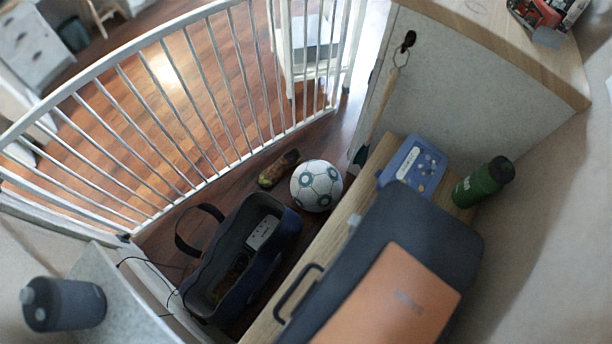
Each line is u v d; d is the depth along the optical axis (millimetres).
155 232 1017
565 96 338
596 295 166
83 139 1232
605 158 238
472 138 593
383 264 370
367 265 381
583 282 194
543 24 348
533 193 403
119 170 1147
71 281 286
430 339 317
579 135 320
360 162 1003
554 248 276
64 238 538
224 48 1575
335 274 374
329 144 1245
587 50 356
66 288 260
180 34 1672
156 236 1009
